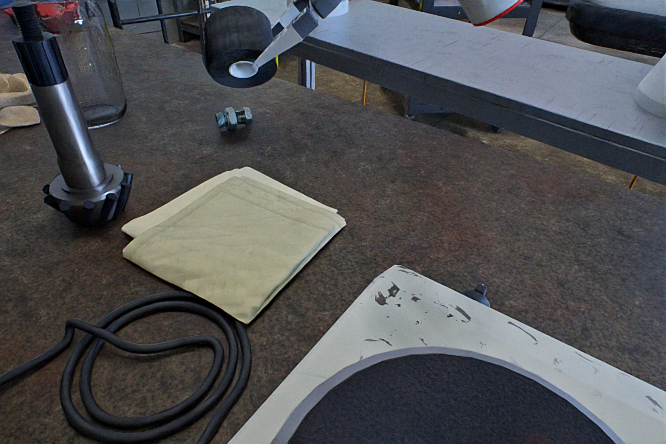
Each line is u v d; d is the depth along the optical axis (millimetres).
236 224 450
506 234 466
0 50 860
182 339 346
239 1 1143
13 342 352
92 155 434
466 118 2700
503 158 585
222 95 720
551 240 460
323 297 394
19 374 323
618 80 777
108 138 605
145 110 673
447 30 985
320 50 936
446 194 520
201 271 394
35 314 373
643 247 455
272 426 241
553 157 2364
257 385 328
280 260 407
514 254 443
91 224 461
